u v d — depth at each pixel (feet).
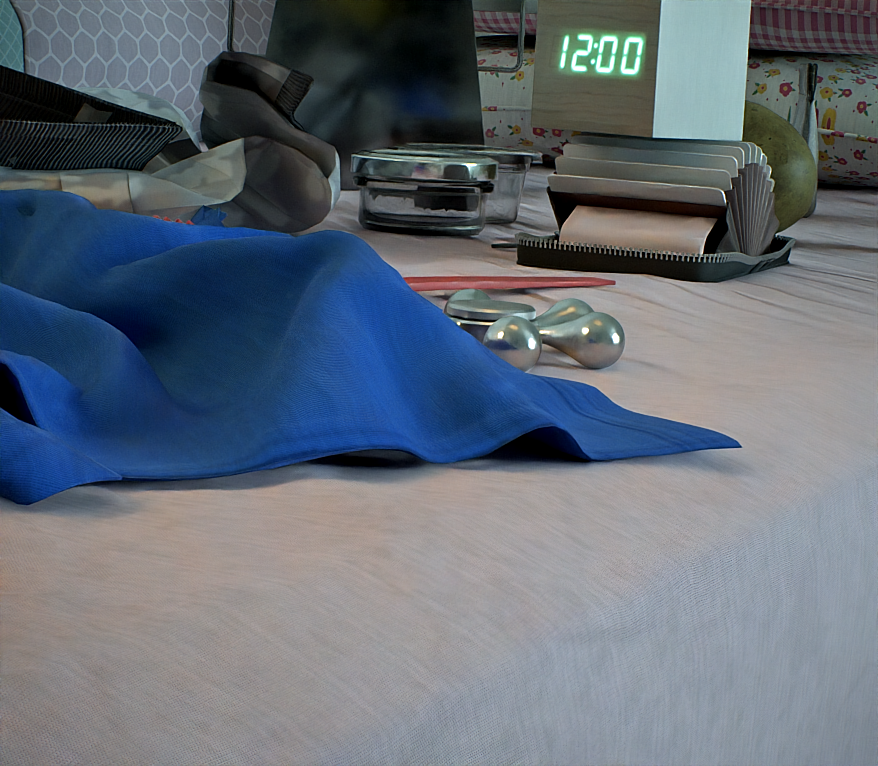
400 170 3.158
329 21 4.099
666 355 2.051
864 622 1.720
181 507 1.265
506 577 1.203
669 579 1.324
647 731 1.274
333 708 0.987
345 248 1.565
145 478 1.304
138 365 1.481
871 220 4.262
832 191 5.065
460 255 2.859
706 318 2.349
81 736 0.871
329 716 0.979
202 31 5.470
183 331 1.604
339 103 4.123
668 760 1.316
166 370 1.612
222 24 5.554
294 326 1.468
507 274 2.664
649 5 2.775
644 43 2.785
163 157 3.362
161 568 1.107
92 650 0.954
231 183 2.732
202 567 1.120
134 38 5.223
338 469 1.412
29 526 1.164
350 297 1.502
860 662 1.726
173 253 1.603
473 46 4.104
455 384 1.487
